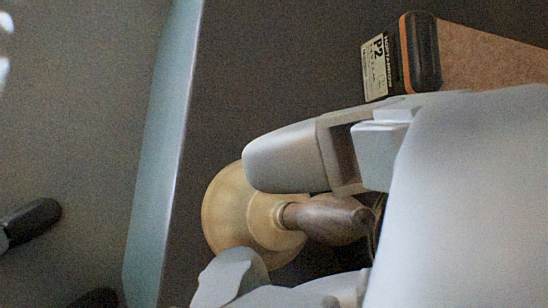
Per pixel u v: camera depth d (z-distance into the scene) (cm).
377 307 6.9
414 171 8.7
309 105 39.3
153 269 51.1
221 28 37.6
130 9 124.3
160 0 126.9
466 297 6.2
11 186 112.7
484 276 6.4
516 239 6.6
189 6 58.8
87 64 120.0
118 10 123.4
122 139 121.1
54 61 117.8
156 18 126.2
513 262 6.4
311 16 40.0
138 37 124.4
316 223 24.1
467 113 9.9
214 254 36.0
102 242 117.7
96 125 119.5
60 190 115.8
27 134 114.7
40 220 111.3
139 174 104.3
